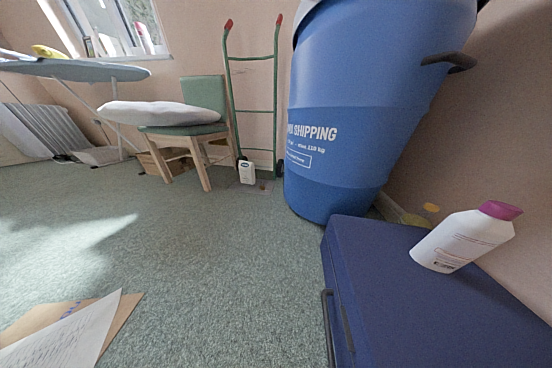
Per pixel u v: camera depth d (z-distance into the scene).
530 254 0.270
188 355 0.272
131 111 0.511
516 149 0.303
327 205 0.524
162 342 0.287
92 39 0.983
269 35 0.760
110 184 0.906
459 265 0.250
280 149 1.126
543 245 0.258
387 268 0.279
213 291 0.373
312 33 0.336
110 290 0.367
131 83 1.078
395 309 0.218
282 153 1.142
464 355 0.177
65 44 1.020
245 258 0.463
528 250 0.273
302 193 0.572
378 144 0.372
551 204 0.255
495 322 0.208
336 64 0.316
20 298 0.346
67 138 1.288
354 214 0.543
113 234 0.536
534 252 0.266
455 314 0.215
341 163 0.419
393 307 0.221
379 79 0.295
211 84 0.857
